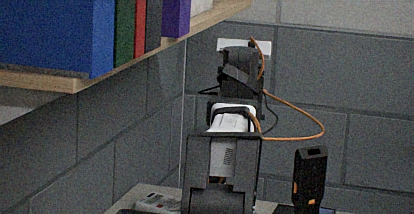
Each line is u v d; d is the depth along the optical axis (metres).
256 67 1.425
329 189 2.611
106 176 2.118
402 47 2.466
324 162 1.981
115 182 2.186
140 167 2.359
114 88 2.106
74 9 1.173
